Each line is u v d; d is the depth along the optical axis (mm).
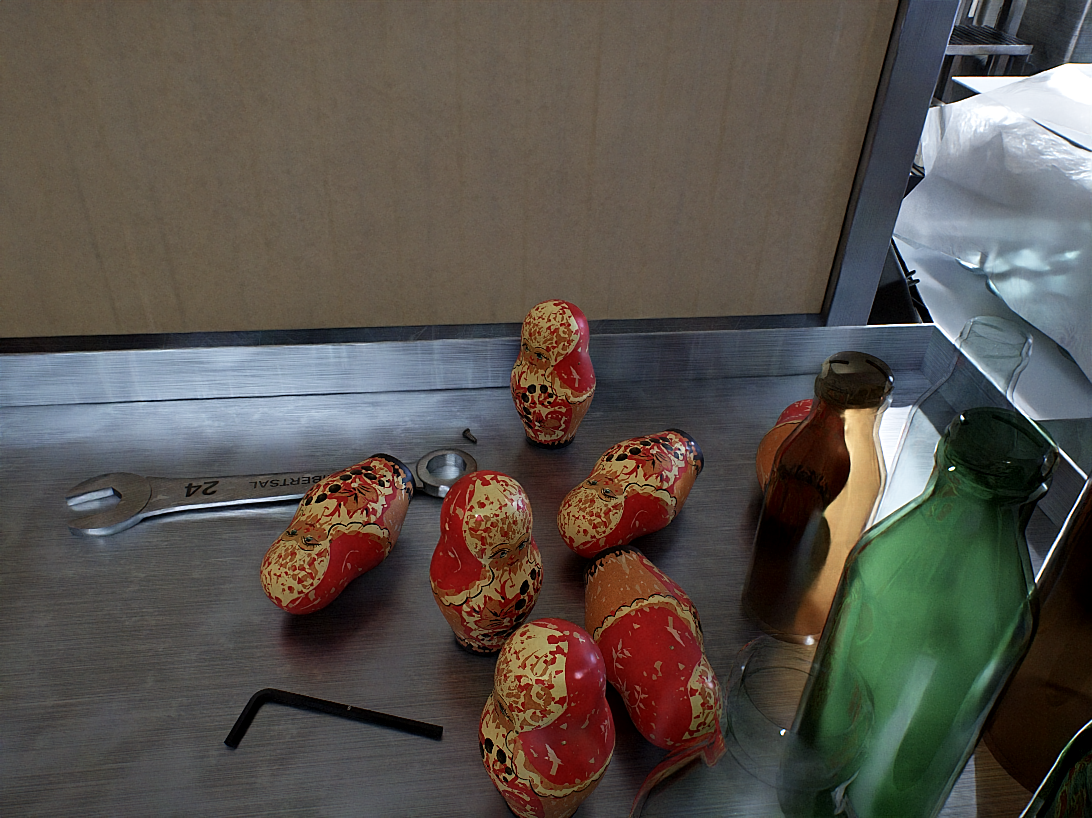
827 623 509
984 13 3320
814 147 683
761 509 588
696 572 538
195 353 645
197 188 641
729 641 495
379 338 799
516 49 612
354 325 722
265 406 664
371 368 671
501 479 435
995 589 536
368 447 627
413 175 655
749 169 686
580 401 600
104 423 639
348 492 496
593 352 689
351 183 653
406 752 431
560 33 610
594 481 527
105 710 444
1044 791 427
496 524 421
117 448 616
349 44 597
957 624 512
